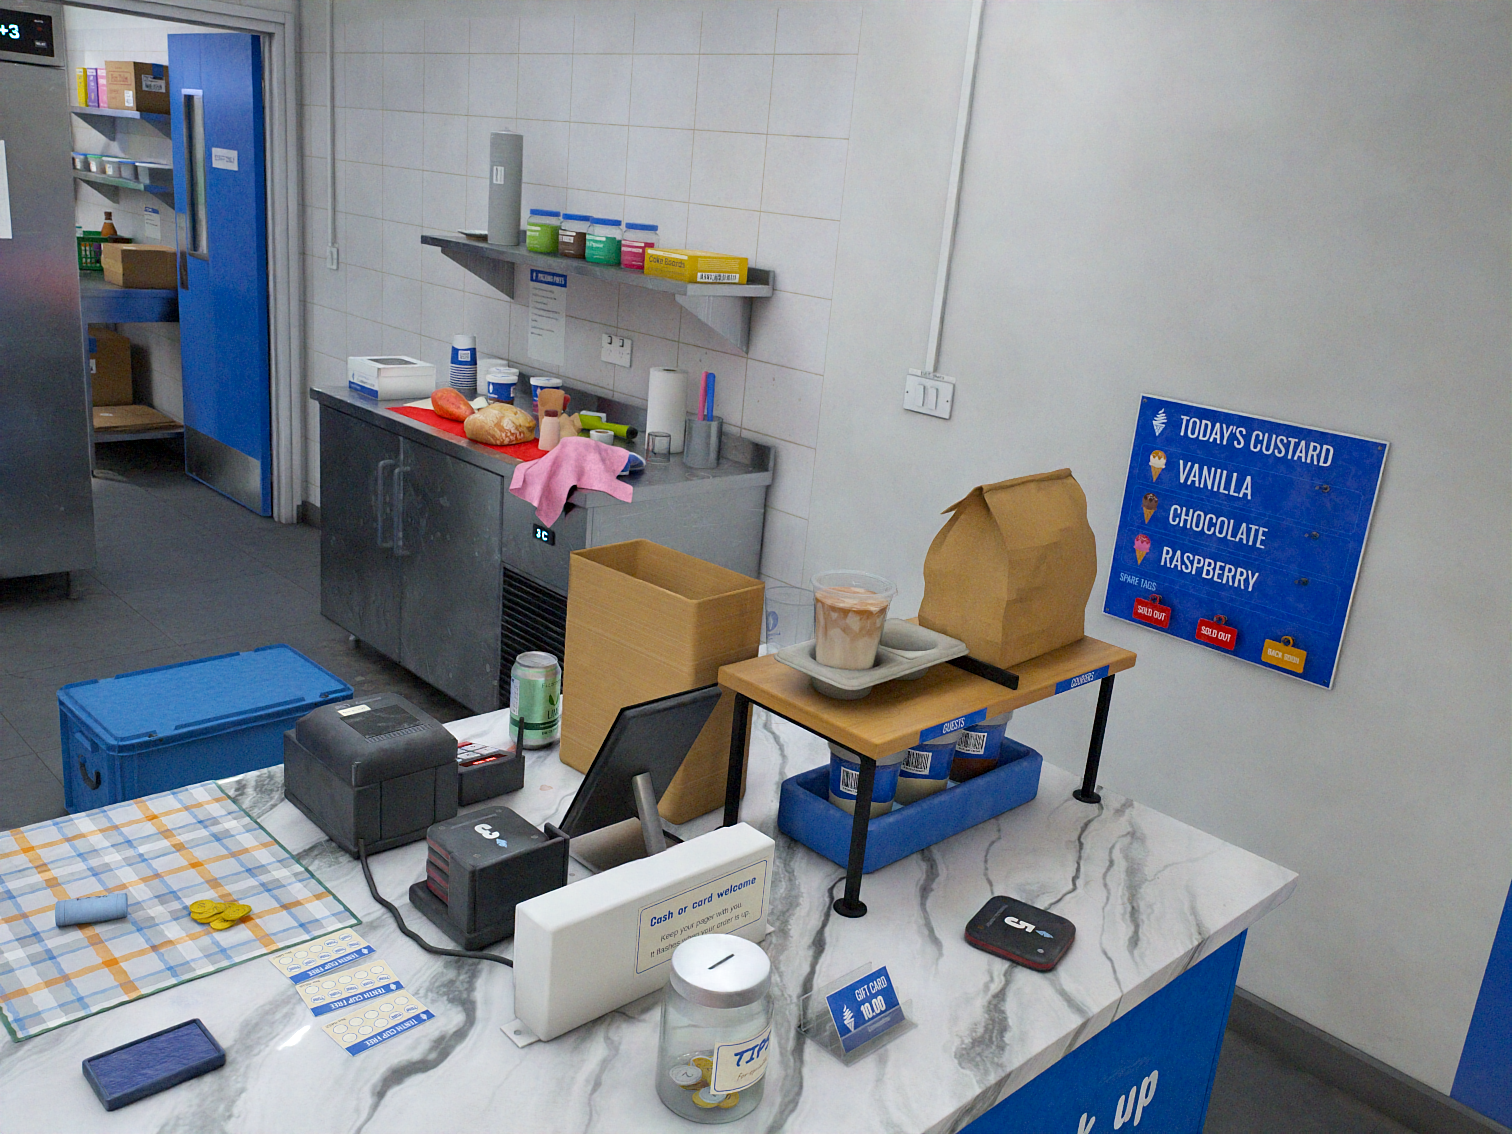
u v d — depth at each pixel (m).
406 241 4.878
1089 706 2.964
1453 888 2.439
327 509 4.235
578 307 4.159
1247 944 2.760
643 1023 1.203
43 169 4.147
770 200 3.477
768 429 3.602
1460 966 2.450
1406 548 2.415
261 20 5.143
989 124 2.946
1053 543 1.585
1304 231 2.471
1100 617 2.910
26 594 4.652
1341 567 2.498
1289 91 2.457
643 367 3.963
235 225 5.611
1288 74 2.454
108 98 6.248
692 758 1.559
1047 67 2.820
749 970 1.079
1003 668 1.577
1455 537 2.352
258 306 5.564
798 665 1.430
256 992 1.196
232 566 5.154
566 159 4.098
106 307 6.108
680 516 3.419
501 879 1.280
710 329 3.719
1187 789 2.812
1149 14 2.636
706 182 3.648
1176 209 2.650
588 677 1.640
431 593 3.813
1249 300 2.566
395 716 1.487
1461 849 2.419
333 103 5.135
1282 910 2.692
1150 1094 1.574
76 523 4.504
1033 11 2.826
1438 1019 2.494
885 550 3.349
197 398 6.192
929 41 3.034
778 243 3.477
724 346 3.686
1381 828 2.521
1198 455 2.679
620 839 1.506
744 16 3.454
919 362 3.184
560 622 3.350
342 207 5.201
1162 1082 1.593
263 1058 1.113
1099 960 1.374
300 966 1.238
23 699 3.825
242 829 1.470
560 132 4.102
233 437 5.946
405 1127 1.049
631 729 1.355
